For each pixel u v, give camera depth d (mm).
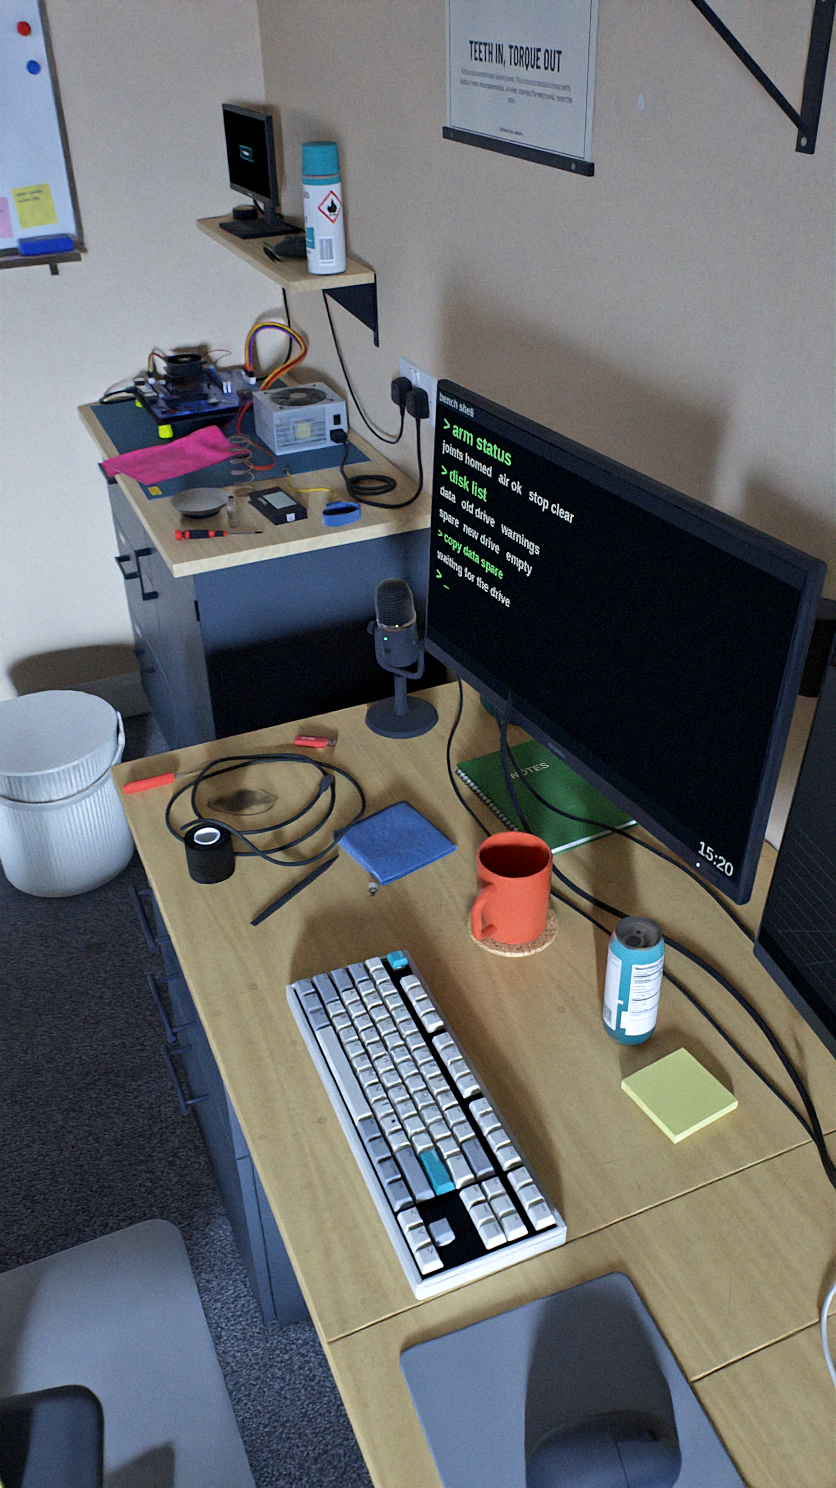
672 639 1029
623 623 1083
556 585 1160
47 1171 1964
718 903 1350
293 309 2684
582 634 1141
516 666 1258
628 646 1084
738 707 977
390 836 1451
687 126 1272
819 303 1153
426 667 2293
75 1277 1806
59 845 2455
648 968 1117
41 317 2564
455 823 1489
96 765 2418
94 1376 1680
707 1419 882
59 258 2435
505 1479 852
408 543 2138
